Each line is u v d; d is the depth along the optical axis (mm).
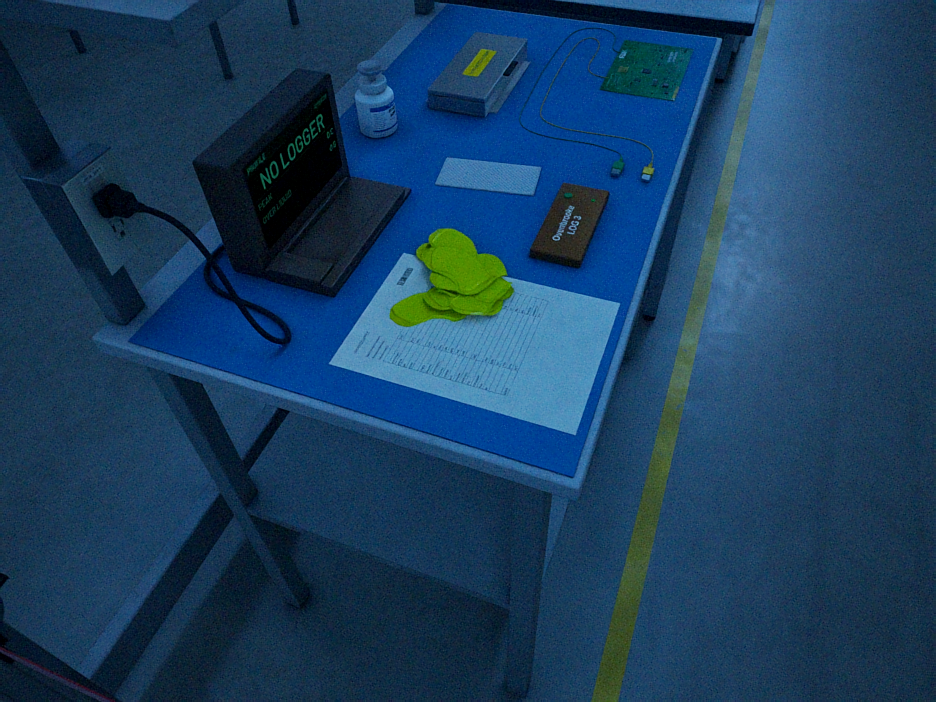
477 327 835
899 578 1527
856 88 2928
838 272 2183
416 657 1448
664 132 1109
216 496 1515
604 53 1295
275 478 1226
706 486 1694
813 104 2855
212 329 848
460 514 1167
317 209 970
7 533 1671
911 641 1439
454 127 1139
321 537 1153
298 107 871
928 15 3359
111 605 1544
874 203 2408
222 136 823
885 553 1566
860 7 3445
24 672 625
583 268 900
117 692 1422
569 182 1027
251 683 1425
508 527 1149
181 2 516
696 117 1140
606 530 1625
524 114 1159
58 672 672
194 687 1424
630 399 1878
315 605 1528
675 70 1239
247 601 1540
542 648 1452
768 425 1807
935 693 1373
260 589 1557
